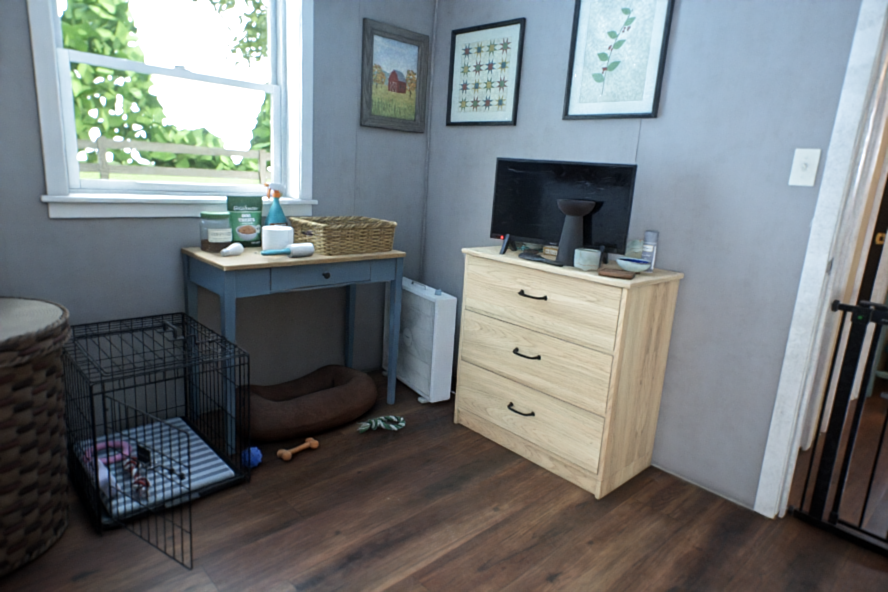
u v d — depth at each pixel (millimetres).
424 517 1835
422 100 2918
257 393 2392
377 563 1613
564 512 1915
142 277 2183
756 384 1958
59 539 1638
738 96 1906
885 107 2174
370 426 2410
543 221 2210
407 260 3103
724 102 1939
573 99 2356
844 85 1684
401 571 1588
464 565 1628
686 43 2011
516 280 2172
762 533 1885
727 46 1916
